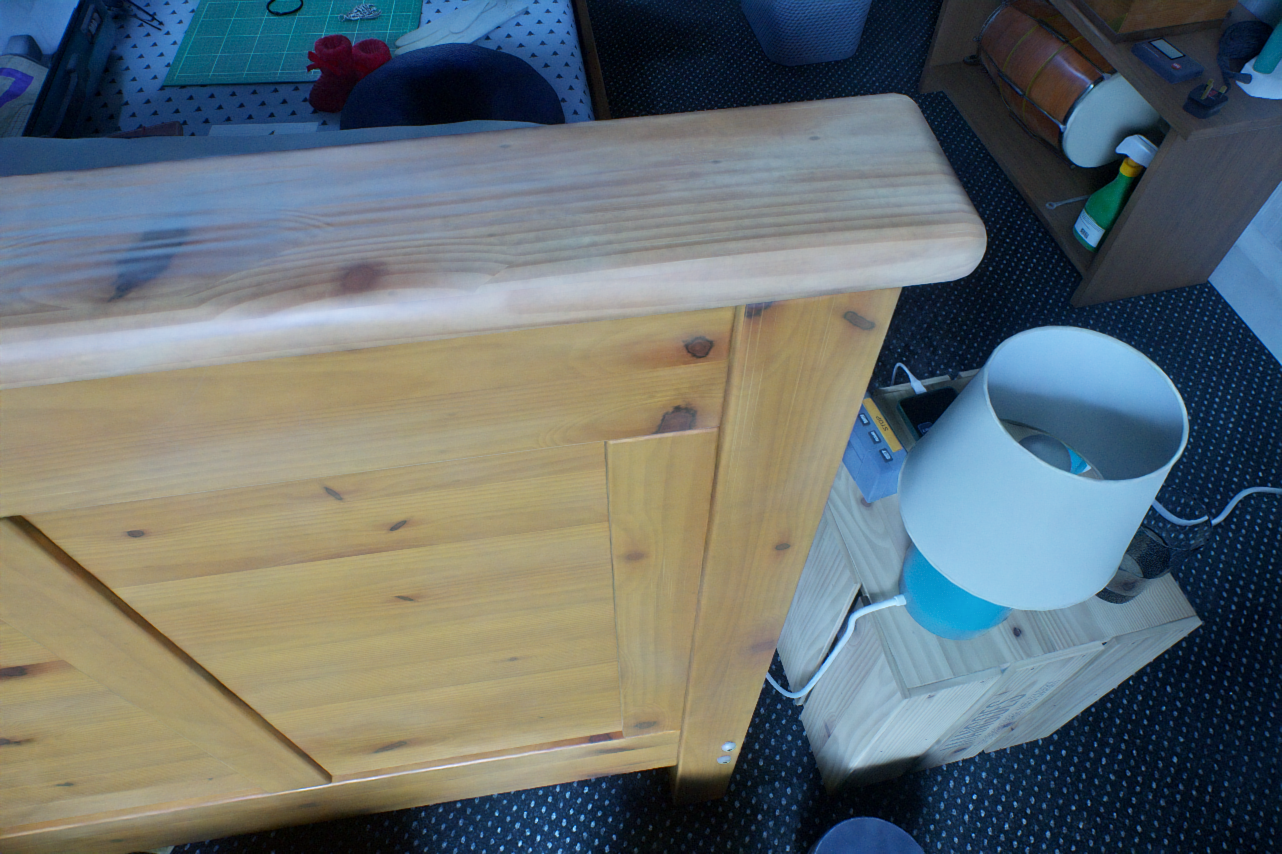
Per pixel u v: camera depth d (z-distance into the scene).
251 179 0.356
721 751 0.950
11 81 1.201
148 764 0.747
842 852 0.931
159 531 0.456
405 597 0.563
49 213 0.343
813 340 0.384
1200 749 1.192
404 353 0.360
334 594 0.544
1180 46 1.438
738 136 0.372
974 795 1.157
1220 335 1.627
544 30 1.352
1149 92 1.373
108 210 0.345
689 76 2.105
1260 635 1.287
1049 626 0.854
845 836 0.940
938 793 1.159
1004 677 0.852
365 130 0.840
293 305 0.318
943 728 0.964
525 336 0.363
